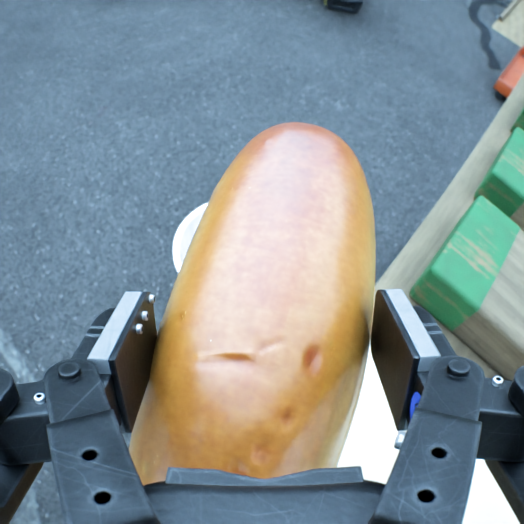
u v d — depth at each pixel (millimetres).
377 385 256
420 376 92
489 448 82
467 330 266
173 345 119
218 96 1614
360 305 126
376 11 2142
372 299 137
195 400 109
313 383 111
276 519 57
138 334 114
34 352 1084
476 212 284
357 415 247
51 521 883
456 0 2464
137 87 1602
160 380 117
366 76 1793
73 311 1154
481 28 2295
